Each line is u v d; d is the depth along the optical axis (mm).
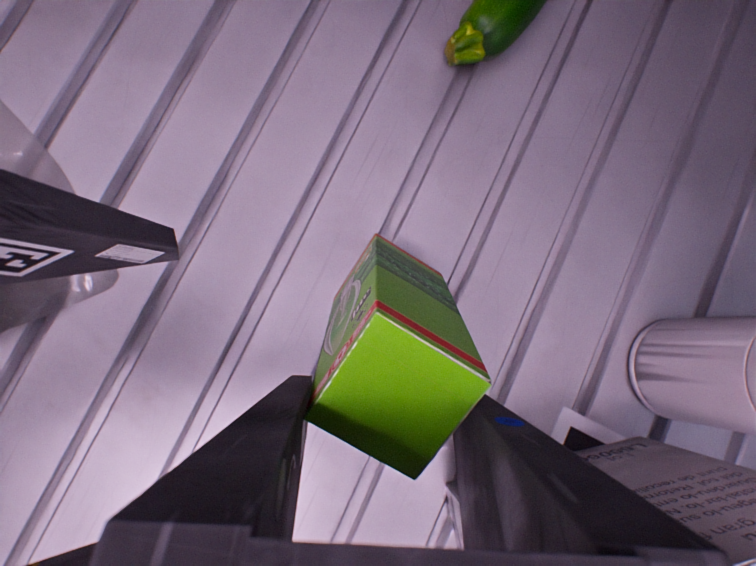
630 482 233
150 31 296
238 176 292
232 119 295
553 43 323
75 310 274
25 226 110
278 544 61
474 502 131
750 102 334
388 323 129
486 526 119
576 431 297
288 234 303
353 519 289
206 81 296
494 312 300
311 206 307
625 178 318
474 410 138
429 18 316
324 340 187
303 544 61
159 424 273
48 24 290
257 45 302
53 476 265
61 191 119
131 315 277
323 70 305
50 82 286
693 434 305
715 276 324
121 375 285
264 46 302
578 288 307
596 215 313
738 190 326
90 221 124
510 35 289
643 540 71
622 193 317
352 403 136
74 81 292
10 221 106
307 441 280
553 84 321
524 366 298
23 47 287
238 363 281
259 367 281
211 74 297
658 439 306
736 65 336
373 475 293
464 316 297
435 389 134
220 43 300
